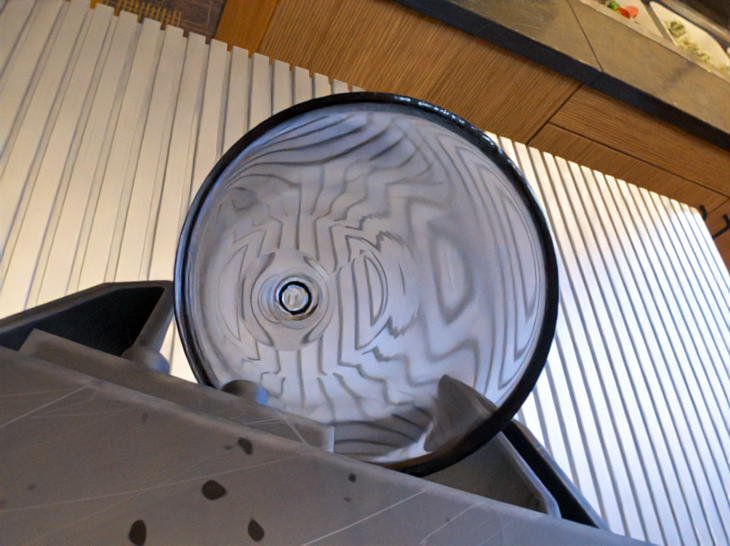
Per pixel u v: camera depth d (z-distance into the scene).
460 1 0.949
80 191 0.600
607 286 0.919
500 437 0.093
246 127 0.776
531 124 1.184
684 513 0.728
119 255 0.582
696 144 1.249
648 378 0.841
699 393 0.878
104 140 0.664
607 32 1.194
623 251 1.005
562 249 0.920
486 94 1.115
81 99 0.665
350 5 0.949
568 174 1.055
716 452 0.821
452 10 0.945
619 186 1.122
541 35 1.021
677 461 0.774
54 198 0.584
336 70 1.053
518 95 1.121
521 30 0.993
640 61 1.188
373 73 1.063
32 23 0.696
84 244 0.584
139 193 0.631
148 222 0.618
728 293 1.089
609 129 1.204
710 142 1.220
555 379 0.755
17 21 0.686
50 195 0.582
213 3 2.176
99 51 0.719
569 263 0.907
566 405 0.739
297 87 0.849
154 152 0.670
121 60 0.726
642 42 1.267
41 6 0.717
